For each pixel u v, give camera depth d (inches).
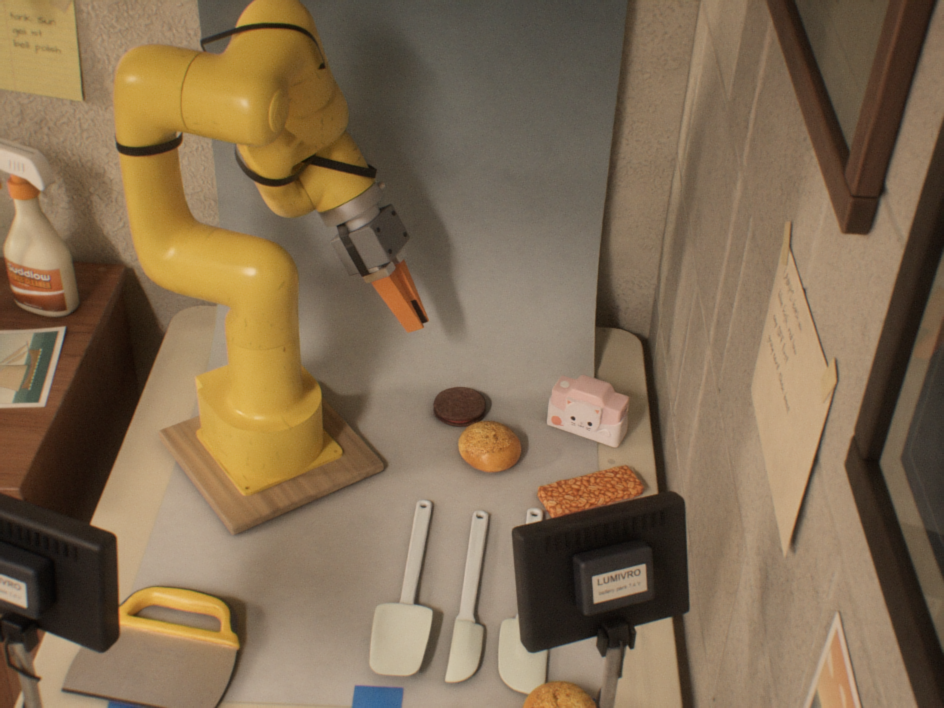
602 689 41.08
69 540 37.08
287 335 55.89
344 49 61.70
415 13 60.55
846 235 33.30
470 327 67.67
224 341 67.08
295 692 50.63
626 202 67.38
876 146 29.69
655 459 66.59
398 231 61.09
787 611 37.43
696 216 57.55
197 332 68.69
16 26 62.82
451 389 64.86
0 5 62.26
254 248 54.02
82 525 37.50
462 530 57.85
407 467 60.96
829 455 33.75
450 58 61.78
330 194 58.81
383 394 65.18
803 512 36.09
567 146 64.28
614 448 62.75
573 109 63.11
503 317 67.84
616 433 62.17
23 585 37.33
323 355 66.82
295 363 57.27
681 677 55.39
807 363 36.16
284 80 50.27
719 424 49.29
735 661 44.32
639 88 63.58
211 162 66.80
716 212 52.49
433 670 51.70
